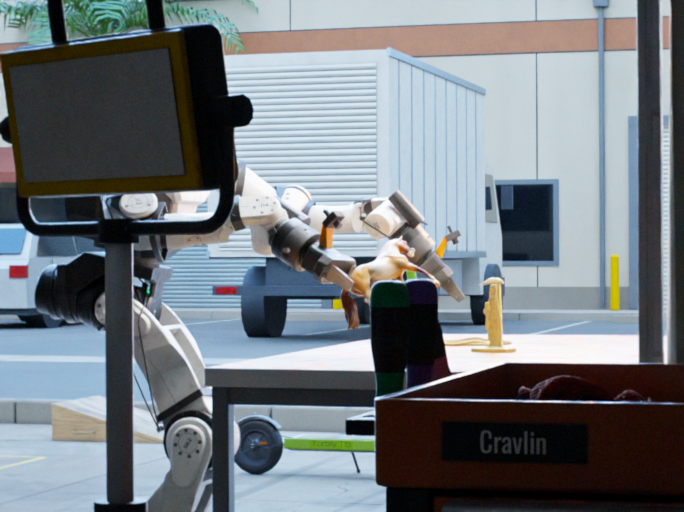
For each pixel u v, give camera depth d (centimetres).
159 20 140.3
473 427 122.1
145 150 140.3
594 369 164.4
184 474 396.9
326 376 319.6
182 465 397.0
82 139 145.0
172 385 402.5
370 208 423.6
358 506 709.9
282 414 1021.4
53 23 148.1
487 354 367.3
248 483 783.5
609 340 425.7
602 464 119.8
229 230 363.5
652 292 304.7
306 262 357.9
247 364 335.9
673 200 303.0
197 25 137.5
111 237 144.2
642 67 304.1
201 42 136.9
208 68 137.5
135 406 1046.8
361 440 796.2
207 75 137.4
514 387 166.5
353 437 983.2
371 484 778.8
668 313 306.7
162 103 138.1
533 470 121.1
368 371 317.5
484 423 121.9
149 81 138.6
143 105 139.5
